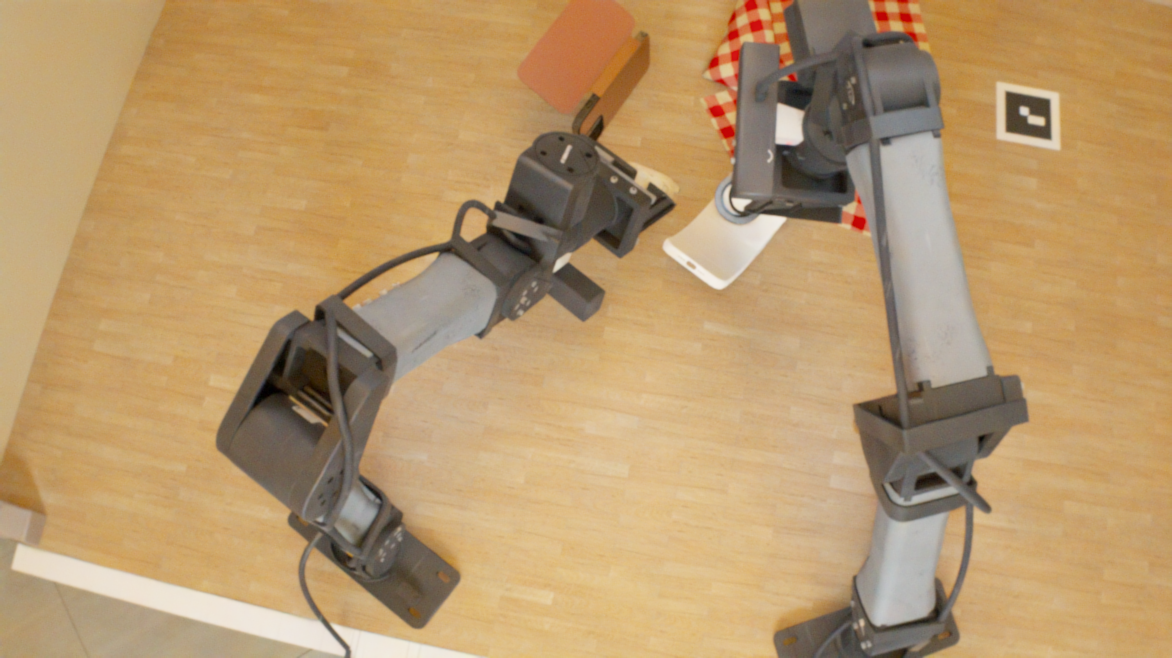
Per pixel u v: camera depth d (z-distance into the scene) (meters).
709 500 1.092
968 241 1.172
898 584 0.855
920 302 0.680
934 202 0.683
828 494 1.090
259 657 1.774
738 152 0.805
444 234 1.191
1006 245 1.170
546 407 1.127
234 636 1.786
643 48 1.191
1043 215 1.180
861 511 1.083
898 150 0.681
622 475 1.103
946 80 1.237
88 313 1.175
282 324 0.699
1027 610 1.045
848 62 0.698
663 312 1.156
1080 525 1.070
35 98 1.071
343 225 1.198
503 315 0.898
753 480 1.097
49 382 1.151
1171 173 1.194
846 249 1.173
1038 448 1.097
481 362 1.144
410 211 1.201
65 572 1.086
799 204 0.905
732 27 1.232
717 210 1.179
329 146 1.230
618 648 1.049
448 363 1.145
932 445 0.663
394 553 1.009
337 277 1.179
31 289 1.133
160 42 1.287
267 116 1.246
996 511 1.078
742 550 1.075
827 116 0.746
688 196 1.197
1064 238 1.171
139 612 1.801
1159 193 1.186
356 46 1.272
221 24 1.292
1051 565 1.058
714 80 1.231
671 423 1.118
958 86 1.234
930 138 0.682
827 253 1.172
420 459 1.113
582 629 1.056
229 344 1.158
